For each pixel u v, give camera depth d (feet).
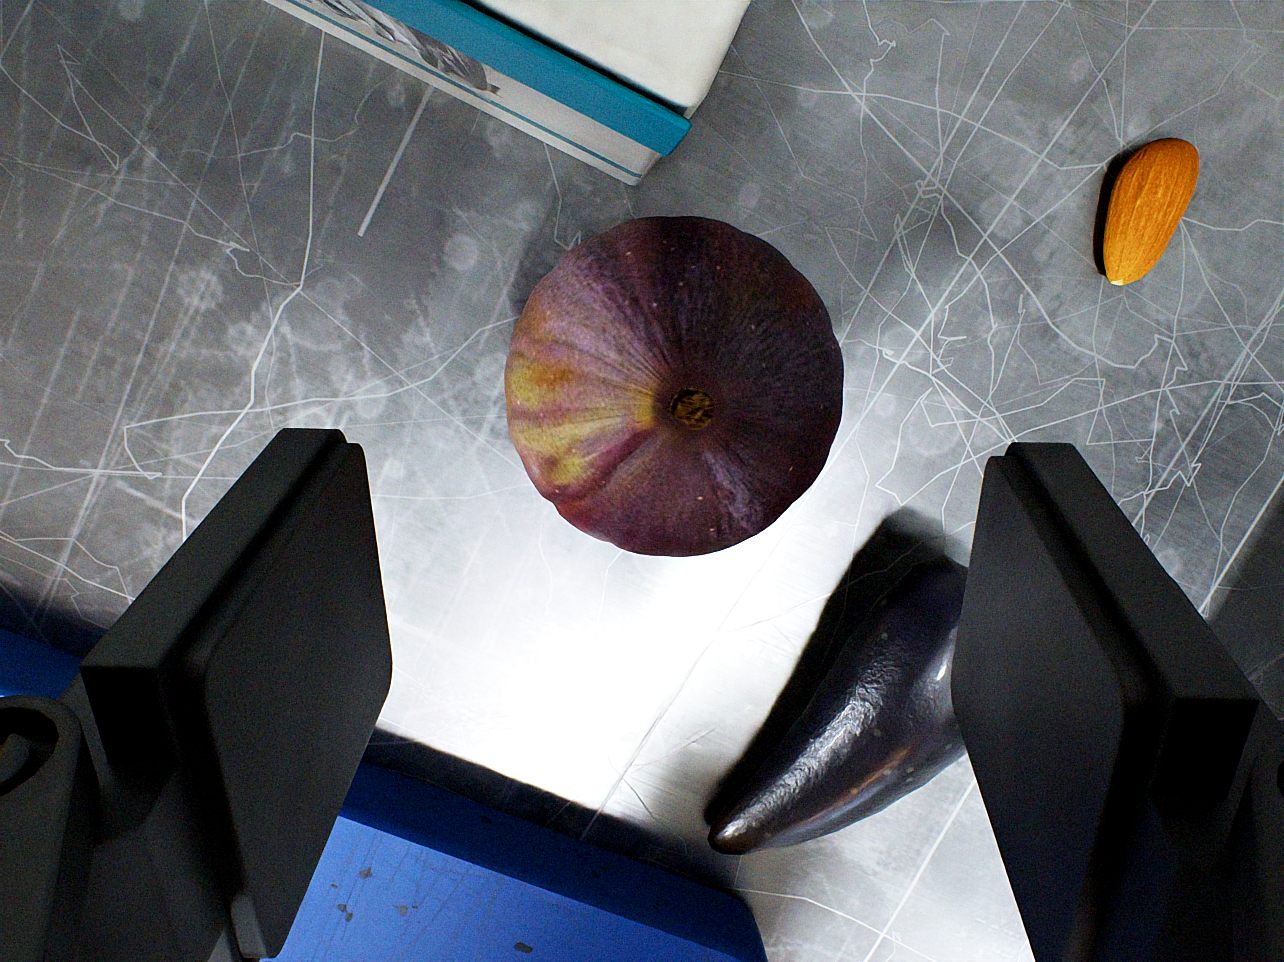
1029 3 0.566
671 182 0.573
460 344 0.583
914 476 0.614
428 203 0.567
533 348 0.489
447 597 0.611
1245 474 0.627
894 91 0.571
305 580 0.289
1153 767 0.222
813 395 0.490
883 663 0.571
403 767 0.630
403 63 0.512
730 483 0.481
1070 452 0.313
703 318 0.460
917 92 0.572
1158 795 0.224
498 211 0.570
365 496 0.340
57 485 0.584
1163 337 0.607
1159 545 0.632
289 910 0.282
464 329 0.581
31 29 0.538
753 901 0.662
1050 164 0.584
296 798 0.285
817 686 0.636
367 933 0.585
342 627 0.320
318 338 0.577
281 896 0.276
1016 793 0.292
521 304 0.581
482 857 0.584
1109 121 0.581
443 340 0.582
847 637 0.631
